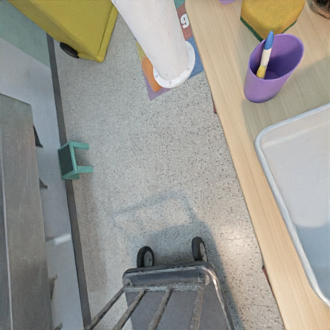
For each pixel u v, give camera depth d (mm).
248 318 888
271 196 292
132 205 1289
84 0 1188
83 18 1229
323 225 256
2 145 882
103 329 1373
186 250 1067
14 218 843
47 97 1667
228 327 678
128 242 1291
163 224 1154
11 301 750
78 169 1379
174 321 789
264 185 297
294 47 229
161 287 760
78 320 1355
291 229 215
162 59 317
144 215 1232
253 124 310
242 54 325
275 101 295
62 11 1105
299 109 279
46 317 854
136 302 709
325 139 259
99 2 1279
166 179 1159
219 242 974
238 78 326
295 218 272
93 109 1556
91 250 1485
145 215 1228
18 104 1017
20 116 1009
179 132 1128
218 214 984
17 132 968
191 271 761
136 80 1327
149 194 1220
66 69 1795
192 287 690
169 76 371
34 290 838
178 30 287
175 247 1104
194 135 1077
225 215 966
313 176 264
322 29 269
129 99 1352
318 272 245
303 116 215
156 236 1176
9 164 887
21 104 1034
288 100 286
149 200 1217
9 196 849
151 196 1211
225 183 973
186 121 1107
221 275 961
